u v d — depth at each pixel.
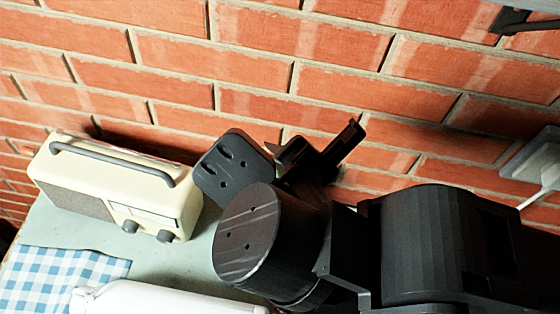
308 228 0.242
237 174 0.295
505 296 0.217
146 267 0.718
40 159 0.653
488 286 0.217
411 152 0.647
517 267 0.230
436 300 0.224
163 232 0.684
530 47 0.451
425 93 0.534
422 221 0.232
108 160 0.626
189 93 0.615
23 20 0.547
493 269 0.246
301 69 0.536
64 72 0.623
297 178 0.350
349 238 0.253
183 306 0.613
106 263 0.713
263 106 0.612
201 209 0.757
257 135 0.675
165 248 0.737
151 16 0.505
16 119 0.760
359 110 0.588
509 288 0.220
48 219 0.744
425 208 0.235
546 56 0.457
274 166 0.297
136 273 0.711
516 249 0.236
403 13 0.444
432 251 0.222
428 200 0.237
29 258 0.704
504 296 0.216
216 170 0.294
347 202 0.811
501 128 0.565
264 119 0.637
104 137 0.768
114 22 0.528
